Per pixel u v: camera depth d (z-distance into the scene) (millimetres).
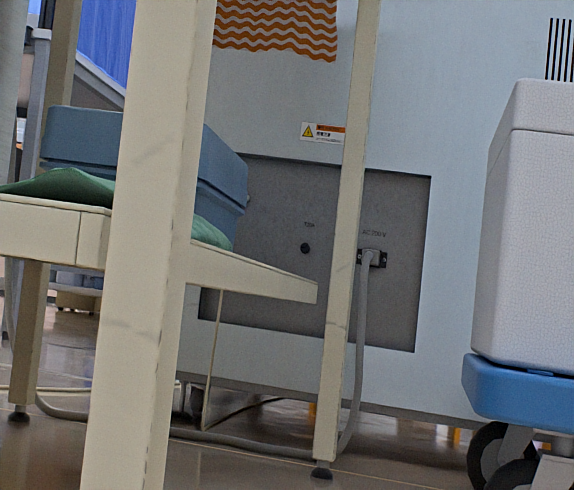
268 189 1495
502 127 998
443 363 1386
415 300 1439
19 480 932
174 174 386
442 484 1280
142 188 388
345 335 1196
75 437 1217
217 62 1484
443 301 1392
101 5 2910
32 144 2554
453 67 1416
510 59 1401
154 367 381
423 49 1426
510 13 1406
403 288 1444
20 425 1244
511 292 859
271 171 1496
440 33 1423
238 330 1446
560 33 1390
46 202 428
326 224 1474
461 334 1384
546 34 1394
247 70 1474
